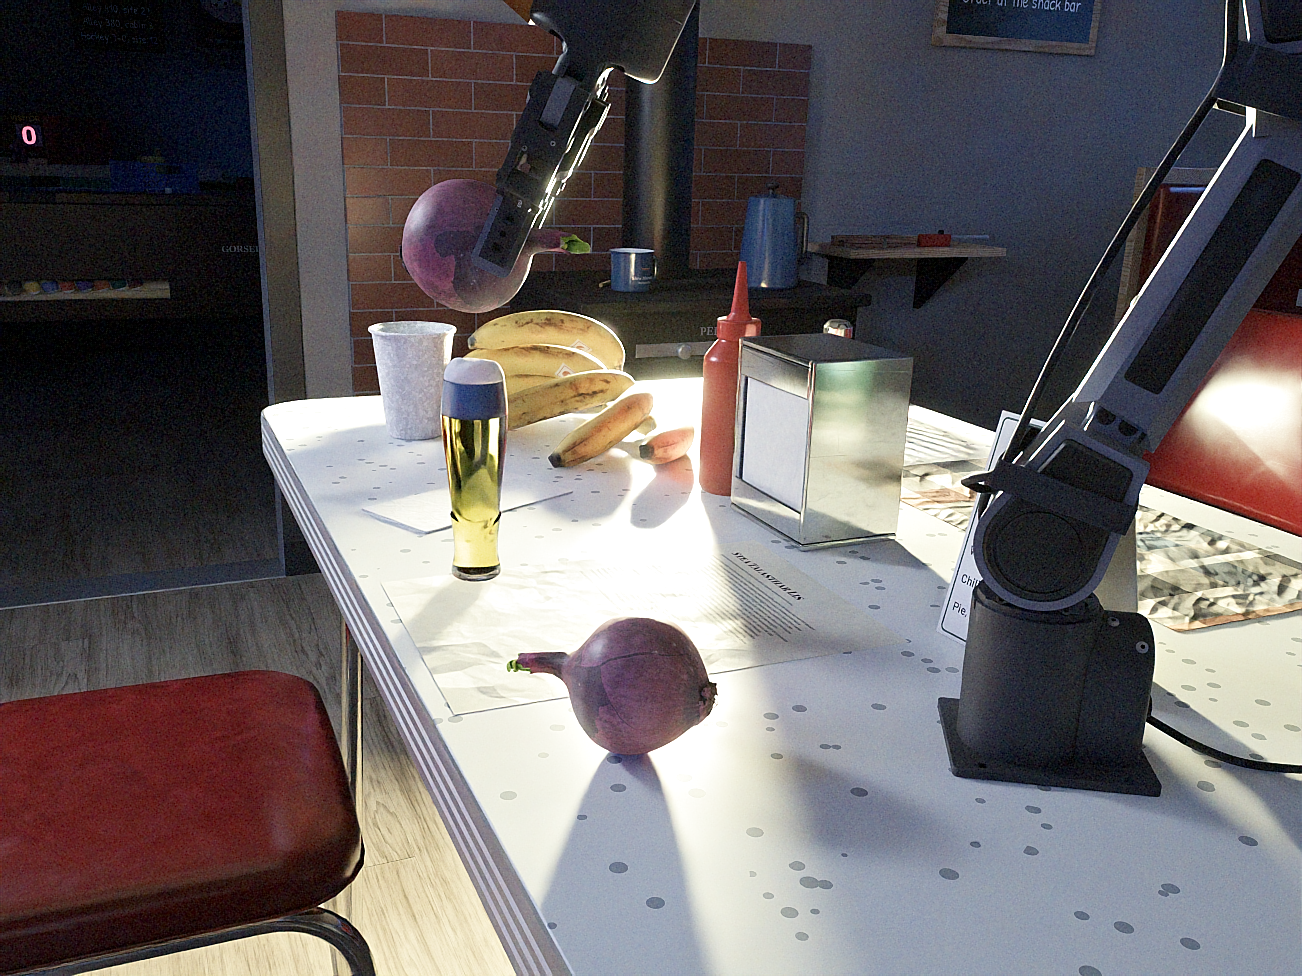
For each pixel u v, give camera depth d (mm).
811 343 951
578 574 852
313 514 980
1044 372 524
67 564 2924
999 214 3458
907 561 902
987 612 591
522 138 565
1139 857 532
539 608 788
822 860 521
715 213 3057
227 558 2997
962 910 491
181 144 7393
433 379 1195
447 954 1579
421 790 1968
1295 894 511
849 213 3253
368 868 1757
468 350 2890
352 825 1029
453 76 2698
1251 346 1562
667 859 518
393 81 2649
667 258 2532
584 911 482
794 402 914
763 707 660
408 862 1774
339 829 1015
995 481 549
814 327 2396
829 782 585
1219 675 722
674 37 599
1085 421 587
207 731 1147
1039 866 523
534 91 556
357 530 932
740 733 631
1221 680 715
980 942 472
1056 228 3557
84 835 977
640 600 807
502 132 2778
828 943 468
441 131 2721
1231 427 1569
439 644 728
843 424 896
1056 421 607
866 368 890
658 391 1485
